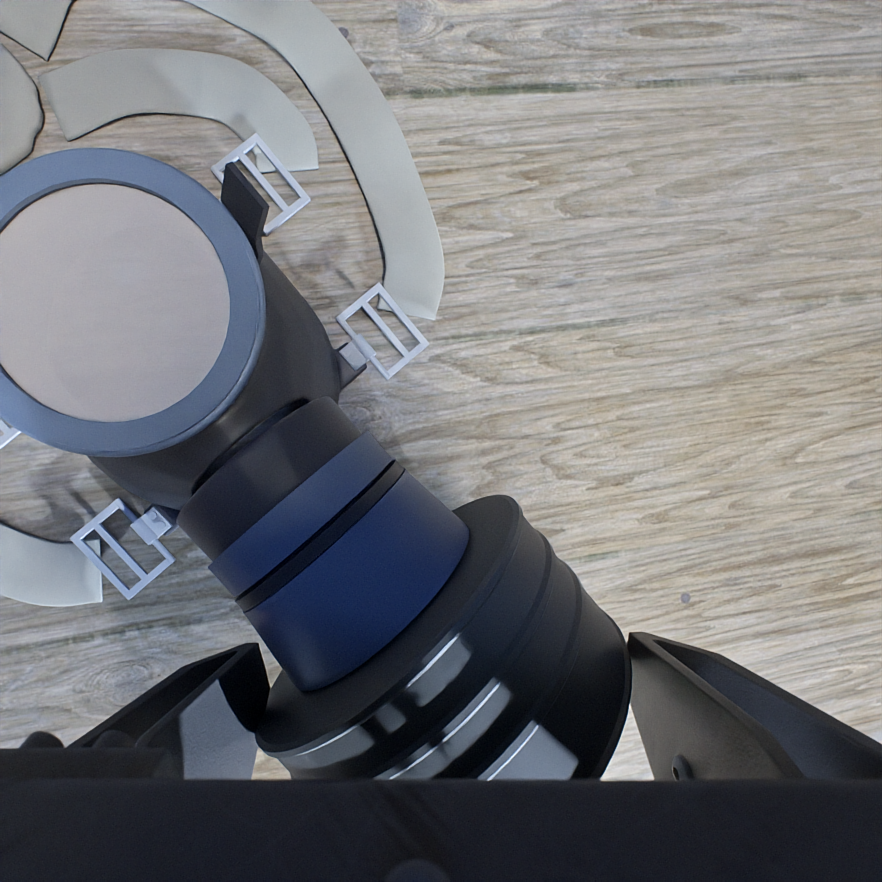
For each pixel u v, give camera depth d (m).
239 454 0.087
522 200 0.158
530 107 0.157
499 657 0.079
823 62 0.170
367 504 0.092
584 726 0.082
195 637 0.148
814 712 0.072
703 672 0.086
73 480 0.143
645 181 0.163
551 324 0.160
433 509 0.101
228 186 0.094
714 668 0.084
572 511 0.162
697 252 0.165
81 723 0.145
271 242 0.149
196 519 0.092
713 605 0.168
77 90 0.138
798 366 0.171
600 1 0.160
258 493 0.088
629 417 0.163
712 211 0.166
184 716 0.076
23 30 0.137
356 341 0.146
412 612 0.087
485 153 0.156
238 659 0.097
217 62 0.143
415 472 0.155
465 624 0.077
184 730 0.075
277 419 0.150
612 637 0.099
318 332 0.132
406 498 0.098
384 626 0.087
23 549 0.140
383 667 0.081
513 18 0.156
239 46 0.146
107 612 0.145
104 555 0.145
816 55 0.169
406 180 0.151
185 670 0.093
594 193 0.161
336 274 0.151
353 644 0.087
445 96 0.154
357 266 0.152
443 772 0.077
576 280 0.160
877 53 0.172
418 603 0.088
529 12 0.157
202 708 0.081
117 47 0.142
